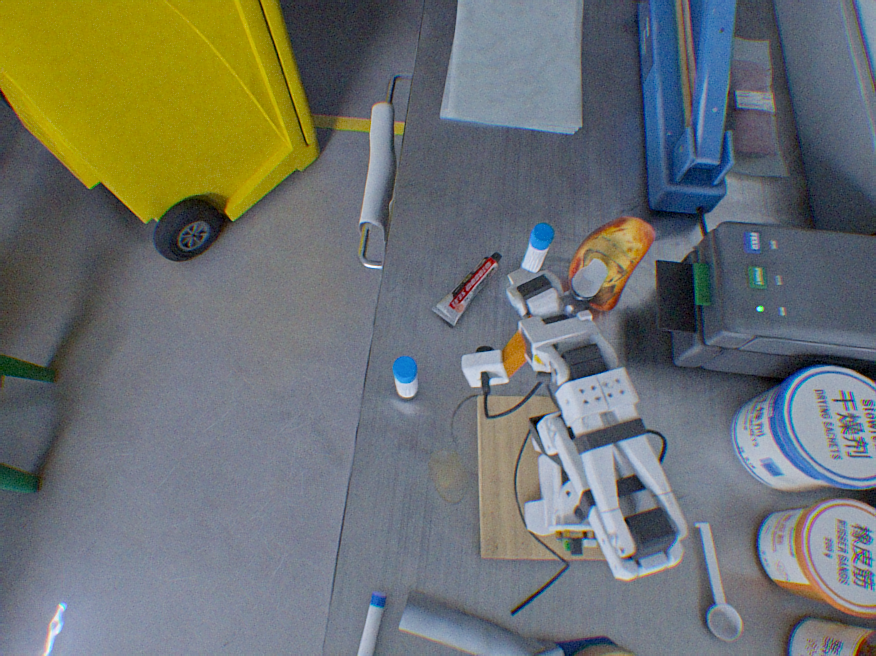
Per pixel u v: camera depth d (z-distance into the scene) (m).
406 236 0.735
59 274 1.603
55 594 1.287
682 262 0.644
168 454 1.410
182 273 1.607
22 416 1.445
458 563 0.584
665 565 0.410
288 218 1.680
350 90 1.874
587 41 0.872
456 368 0.666
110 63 1.089
